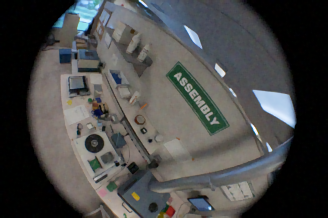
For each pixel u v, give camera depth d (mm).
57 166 667
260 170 188
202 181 383
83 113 848
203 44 2024
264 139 1912
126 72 950
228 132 480
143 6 1023
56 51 1468
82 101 909
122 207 512
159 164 974
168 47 596
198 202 599
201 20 962
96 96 1100
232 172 292
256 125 2355
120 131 1072
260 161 211
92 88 1114
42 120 778
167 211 688
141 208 464
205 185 360
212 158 574
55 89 1202
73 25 1433
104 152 774
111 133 973
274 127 908
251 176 210
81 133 721
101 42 1291
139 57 645
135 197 512
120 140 928
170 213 680
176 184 490
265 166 177
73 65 1065
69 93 796
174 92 658
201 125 587
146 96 838
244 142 419
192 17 1073
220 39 1037
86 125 805
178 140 729
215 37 1114
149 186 634
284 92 393
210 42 1497
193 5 713
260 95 1020
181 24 1858
